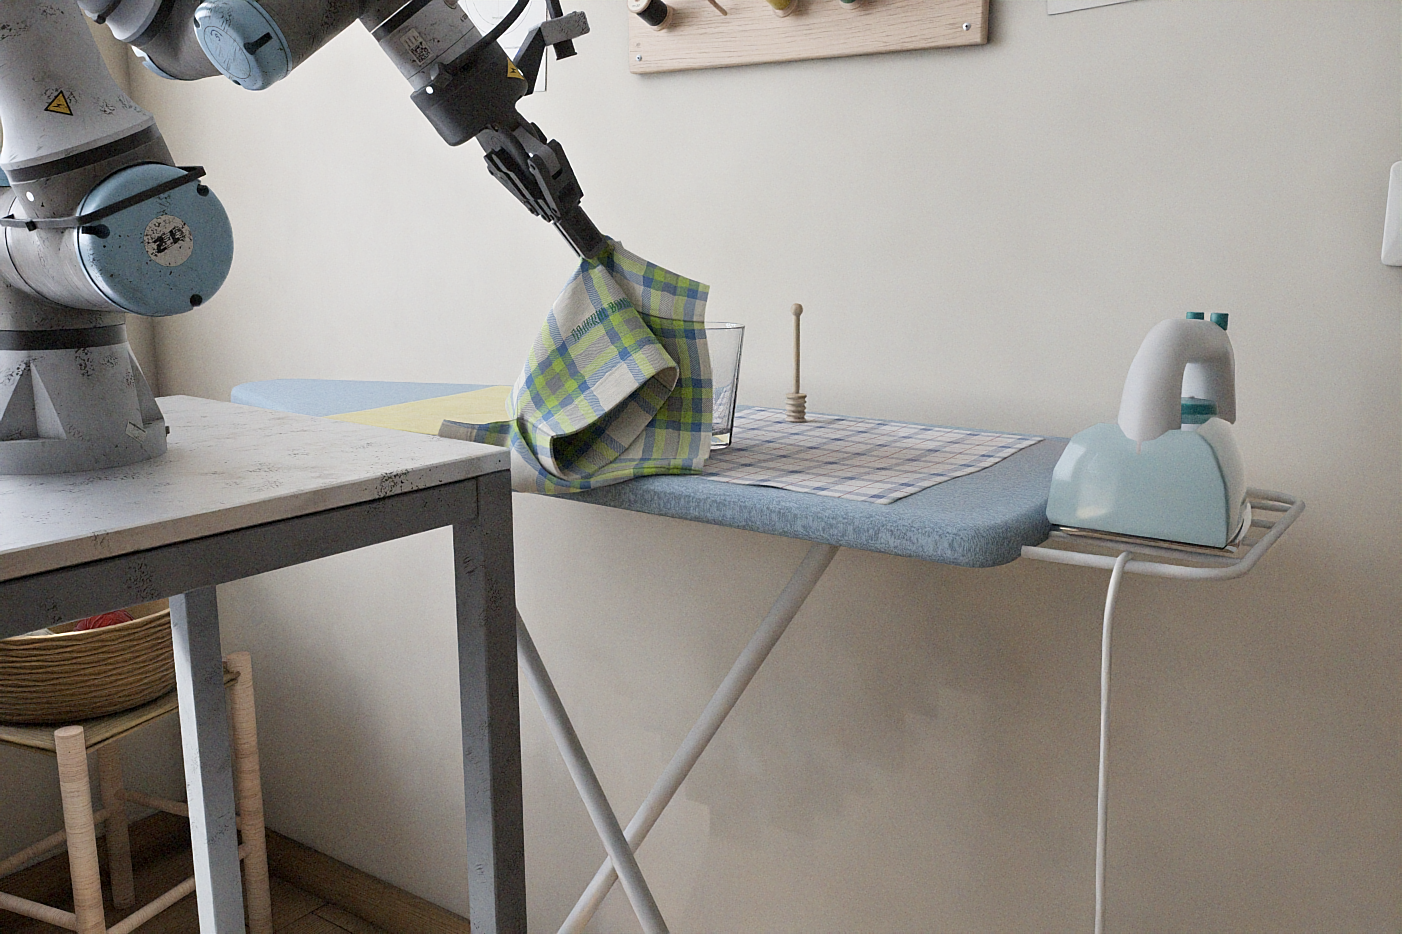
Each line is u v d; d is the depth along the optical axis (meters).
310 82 1.617
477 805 0.925
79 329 0.811
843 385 1.229
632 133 1.328
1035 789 1.181
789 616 1.089
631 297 0.942
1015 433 1.081
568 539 1.484
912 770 1.257
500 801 0.921
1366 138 0.931
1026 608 1.155
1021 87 1.076
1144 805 1.120
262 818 1.748
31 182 0.693
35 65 0.675
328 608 1.786
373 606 1.725
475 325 1.515
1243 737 1.058
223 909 1.227
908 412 1.193
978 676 1.196
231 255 0.750
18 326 0.796
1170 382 0.737
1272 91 0.963
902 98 1.142
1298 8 0.943
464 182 1.485
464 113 0.858
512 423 0.944
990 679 1.189
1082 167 1.057
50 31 0.675
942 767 1.236
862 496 0.836
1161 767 1.105
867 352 1.207
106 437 0.814
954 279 1.142
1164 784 1.106
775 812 1.370
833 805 1.323
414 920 1.777
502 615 0.898
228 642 1.954
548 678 1.207
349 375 1.671
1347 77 0.932
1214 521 0.721
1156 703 1.098
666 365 0.912
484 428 0.945
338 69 1.581
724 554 1.351
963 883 1.244
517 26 1.394
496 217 1.465
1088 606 1.120
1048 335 1.099
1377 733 0.996
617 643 1.466
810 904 1.362
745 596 1.344
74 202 0.696
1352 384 0.965
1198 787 1.088
